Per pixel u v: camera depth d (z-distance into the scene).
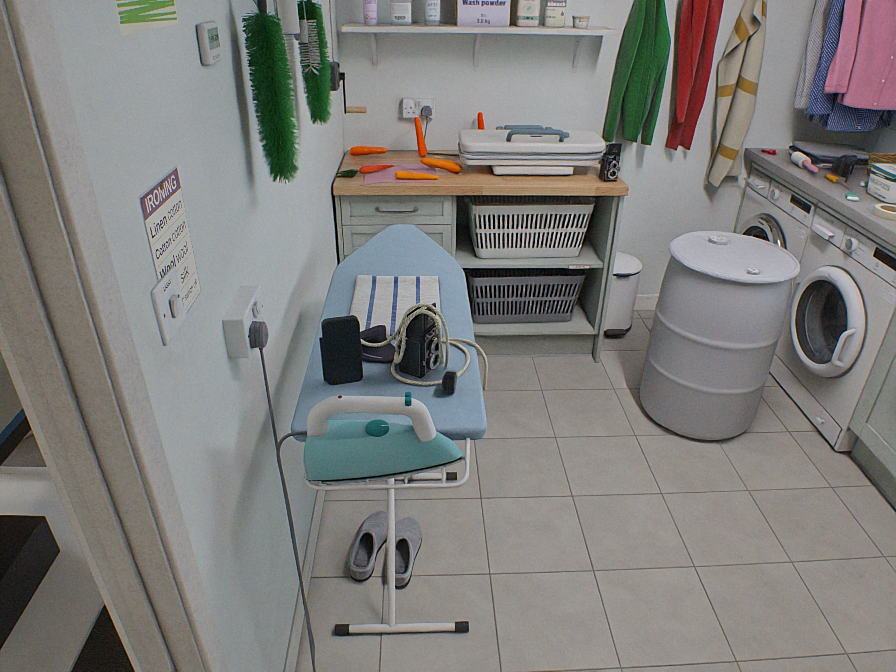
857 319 2.280
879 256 2.196
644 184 3.156
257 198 1.397
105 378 0.714
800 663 1.698
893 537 2.090
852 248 2.319
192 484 0.981
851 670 1.676
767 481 2.332
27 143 0.579
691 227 3.282
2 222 0.604
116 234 0.739
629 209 3.220
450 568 1.983
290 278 1.751
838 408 2.441
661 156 3.087
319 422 1.075
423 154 2.891
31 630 1.503
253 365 1.355
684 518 2.172
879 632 1.776
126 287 0.765
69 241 0.636
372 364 1.390
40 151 0.584
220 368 1.130
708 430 2.477
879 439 2.209
